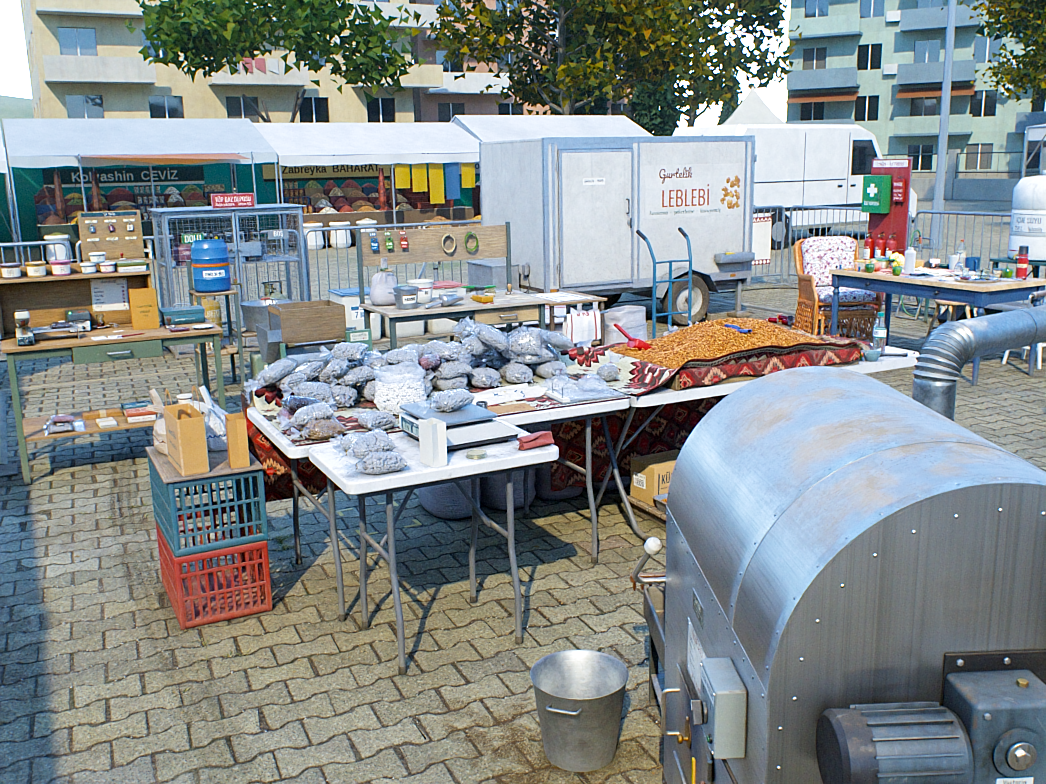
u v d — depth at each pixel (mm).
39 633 3884
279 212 9660
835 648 1670
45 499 5484
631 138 10134
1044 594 1662
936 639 1673
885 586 1648
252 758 3033
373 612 4011
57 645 3783
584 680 3113
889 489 1697
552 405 4215
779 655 1669
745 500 2050
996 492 1619
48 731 3201
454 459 3485
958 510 1623
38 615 4047
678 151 10425
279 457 4446
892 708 1656
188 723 3237
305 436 3814
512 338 4655
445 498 4979
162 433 4034
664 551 4563
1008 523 1632
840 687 1686
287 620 3950
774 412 2279
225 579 3926
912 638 1671
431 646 3711
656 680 3241
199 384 8265
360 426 3943
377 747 3074
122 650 3732
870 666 1680
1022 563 1648
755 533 1927
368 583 4287
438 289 8654
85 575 4436
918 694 1695
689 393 4463
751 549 1906
